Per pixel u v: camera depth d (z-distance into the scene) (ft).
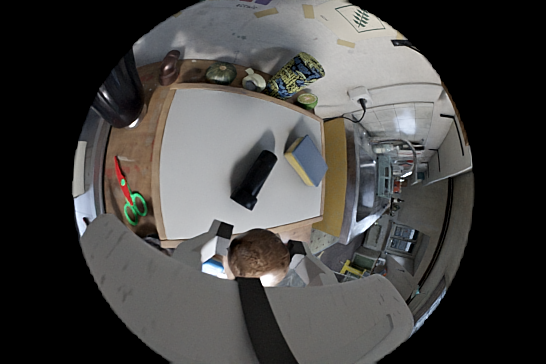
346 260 8.910
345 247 8.145
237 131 0.638
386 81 0.520
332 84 0.933
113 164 0.316
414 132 1.020
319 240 5.974
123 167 0.388
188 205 0.538
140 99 0.256
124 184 0.394
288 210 0.868
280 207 0.830
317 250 6.011
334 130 1.693
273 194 0.794
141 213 0.492
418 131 0.912
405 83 0.346
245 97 0.631
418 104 0.441
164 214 0.466
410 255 5.413
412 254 5.163
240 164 0.668
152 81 0.354
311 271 0.236
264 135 0.726
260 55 0.639
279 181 0.809
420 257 3.437
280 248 0.235
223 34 0.322
